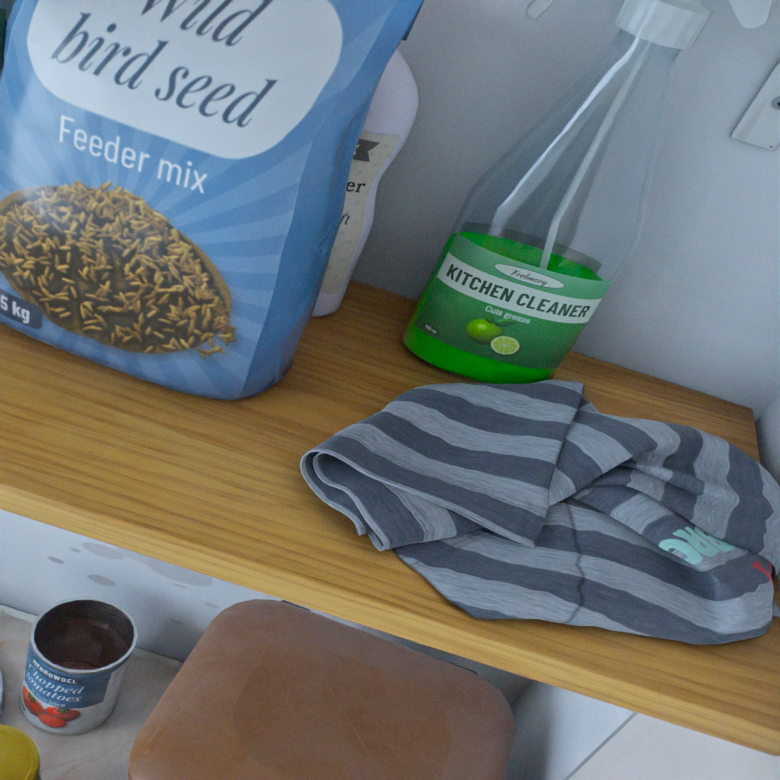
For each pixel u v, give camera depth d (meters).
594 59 0.470
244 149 0.364
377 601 0.378
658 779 0.497
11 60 0.377
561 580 0.398
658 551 0.427
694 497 0.464
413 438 0.449
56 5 0.366
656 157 0.494
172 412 0.436
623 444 0.456
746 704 0.385
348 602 0.380
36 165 0.390
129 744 0.796
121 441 0.412
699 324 0.550
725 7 0.444
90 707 0.766
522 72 0.480
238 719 0.597
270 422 0.448
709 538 0.437
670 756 0.496
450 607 0.385
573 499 0.449
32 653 0.735
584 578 0.401
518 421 0.474
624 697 0.384
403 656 0.675
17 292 0.433
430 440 0.454
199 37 0.362
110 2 0.364
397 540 0.395
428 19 0.473
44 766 0.763
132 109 0.365
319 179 0.379
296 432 0.447
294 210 0.381
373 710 0.628
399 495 0.411
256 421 0.446
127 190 0.385
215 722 0.593
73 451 0.400
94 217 0.396
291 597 0.385
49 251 0.414
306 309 0.433
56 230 0.405
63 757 0.773
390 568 0.394
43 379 0.431
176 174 0.376
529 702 0.768
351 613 0.384
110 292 0.419
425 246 0.553
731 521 0.455
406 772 0.598
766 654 0.411
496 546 0.416
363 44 0.364
